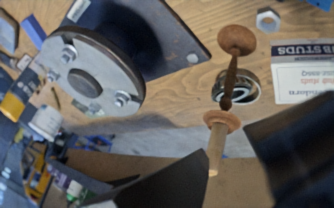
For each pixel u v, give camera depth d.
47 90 0.706
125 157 0.604
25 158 9.874
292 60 0.204
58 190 0.828
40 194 5.652
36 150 7.344
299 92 0.232
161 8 0.251
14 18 0.376
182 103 0.452
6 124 2.306
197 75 0.359
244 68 0.304
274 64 0.215
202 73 0.350
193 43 0.286
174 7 0.256
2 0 0.321
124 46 0.299
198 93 0.402
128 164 0.570
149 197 0.073
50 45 0.235
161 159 0.490
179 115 0.502
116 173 0.582
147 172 0.493
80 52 0.228
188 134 2.675
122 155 0.623
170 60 0.333
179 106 0.467
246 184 0.302
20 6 0.331
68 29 0.216
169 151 3.532
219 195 0.323
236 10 0.227
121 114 0.339
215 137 0.183
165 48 0.313
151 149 3.793
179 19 0.264
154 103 0.494
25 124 2.556
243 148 2.497
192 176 0.102
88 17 0.303
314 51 0.193
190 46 0.293
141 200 0.070
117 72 0.238
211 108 0.430
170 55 0.323
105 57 0.220
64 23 0.331
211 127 0.205
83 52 0.226
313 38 0.204
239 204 0.286
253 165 0.315
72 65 0.260
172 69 0.350
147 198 0.072
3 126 2.260
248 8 0.217
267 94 0.331
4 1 0.324
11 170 16.809
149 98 0.483
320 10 0.168
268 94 0.330
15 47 0.475
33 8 0.329
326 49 0.184
